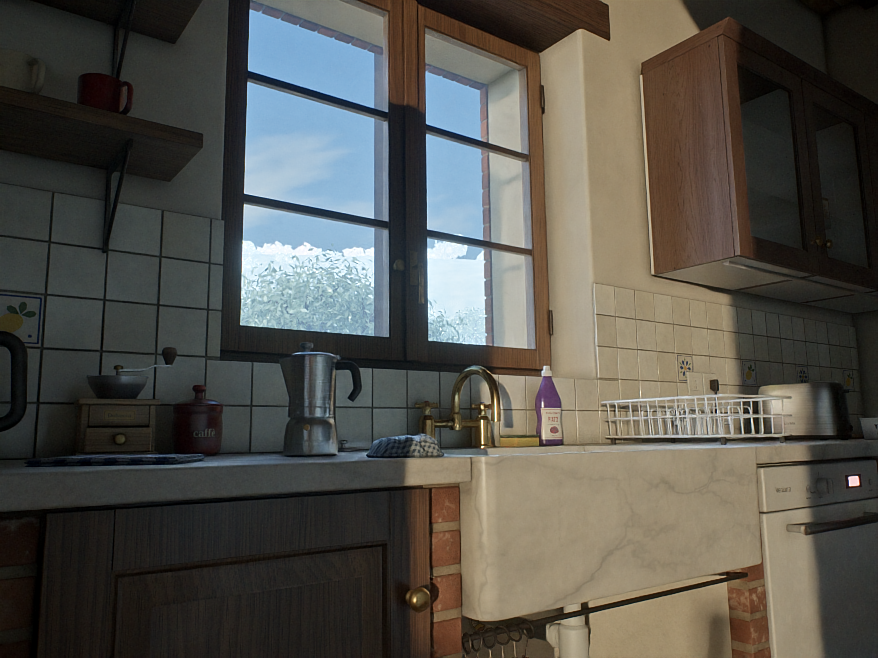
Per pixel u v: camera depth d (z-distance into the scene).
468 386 1.900
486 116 2.778
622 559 1.255
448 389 1.859
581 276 2.304
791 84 2.517
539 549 1.142
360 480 0.989
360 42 2.467
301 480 0.937
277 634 0.909
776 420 2.418
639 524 1.292
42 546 0.780
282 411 1.579
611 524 1.248
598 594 1.209
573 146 2.379
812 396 2.322
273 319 10.383
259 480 0.903
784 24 3.301
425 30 2.225
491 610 1.076
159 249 1.466
